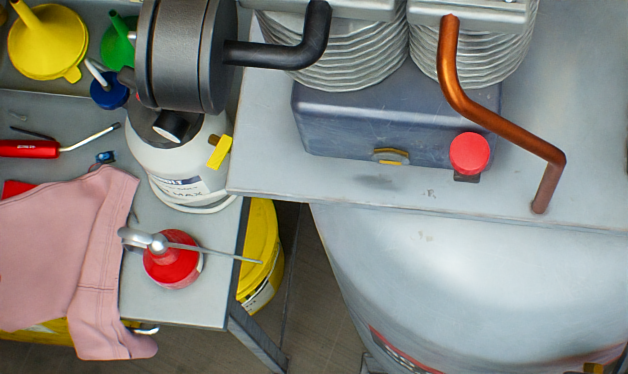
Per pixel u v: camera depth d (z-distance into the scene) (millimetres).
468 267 1469
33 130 1972
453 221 1477
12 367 2746
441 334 1533
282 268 2752
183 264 1823
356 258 1548
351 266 1563
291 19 1146
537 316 1474
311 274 2796
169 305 1875
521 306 1466
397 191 1443
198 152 1722
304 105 1297
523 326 1488
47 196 1911
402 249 1486
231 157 1462
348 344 2743
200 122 1695
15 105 1987
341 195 1443
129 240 1788
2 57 2011
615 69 1485
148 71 1045
